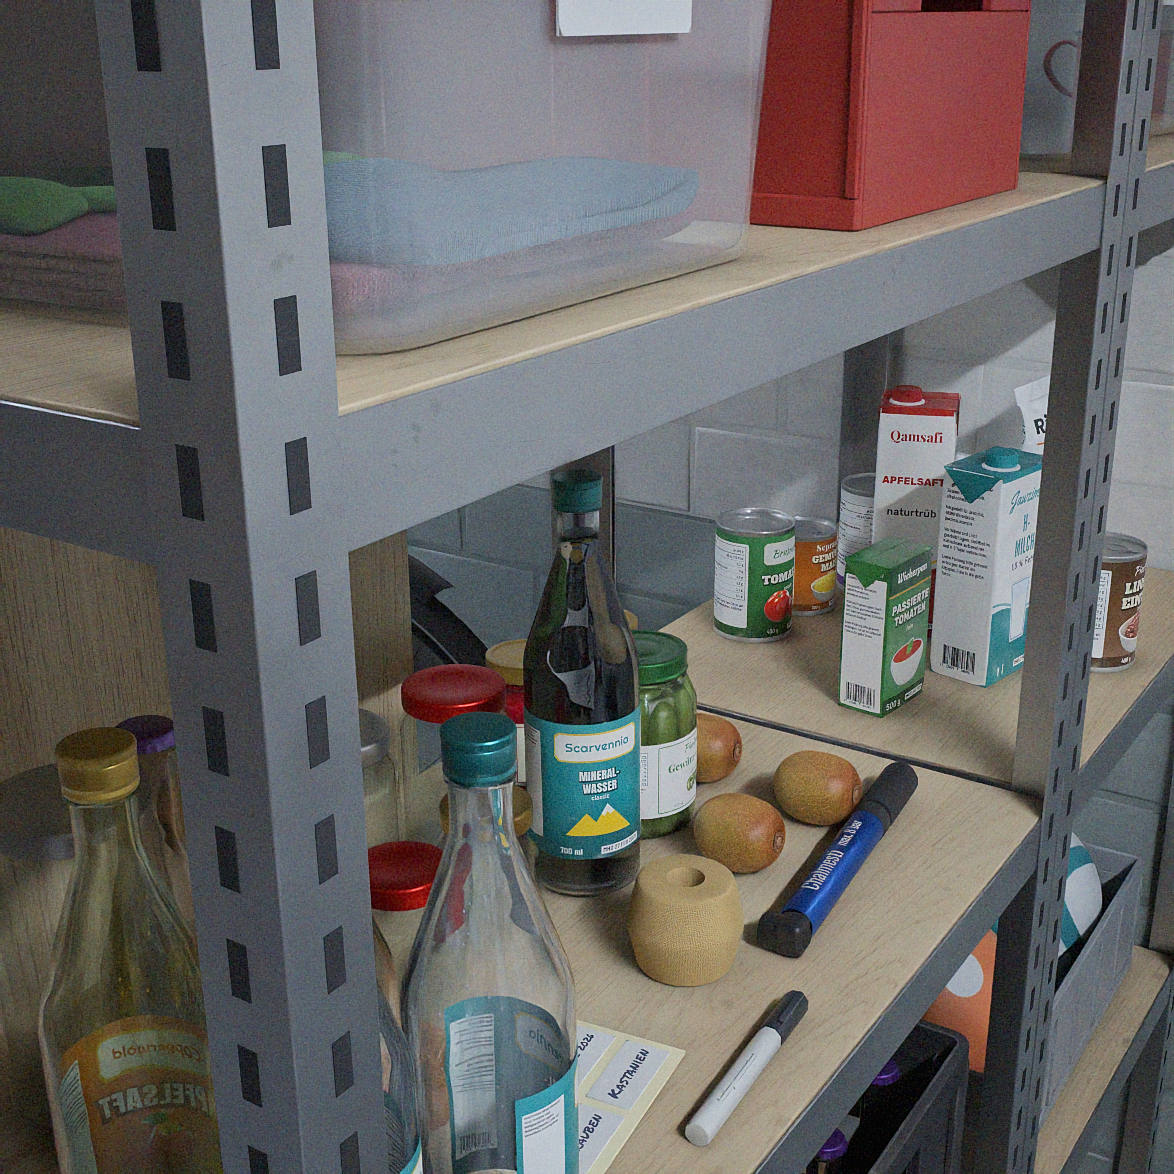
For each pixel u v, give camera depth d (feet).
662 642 3.689
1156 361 5.307
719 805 3.525
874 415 5.895
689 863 3.205
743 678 4.582
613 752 3.330
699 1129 2.679
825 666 4.661
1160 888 5.809
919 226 2.593
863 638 4.273
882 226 2.597
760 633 4.826
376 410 1.465
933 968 3.263
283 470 1.364
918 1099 4.027
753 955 3.238
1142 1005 5.562
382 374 1.561
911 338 5.771
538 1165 2.212
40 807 2.628
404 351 1.667
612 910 3.405
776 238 2.469
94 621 3.199
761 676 4.595
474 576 7.325
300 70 1.293
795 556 4.983
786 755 4.106
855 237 2.473
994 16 2.851
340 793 1.512
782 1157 2.728
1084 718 3.907
